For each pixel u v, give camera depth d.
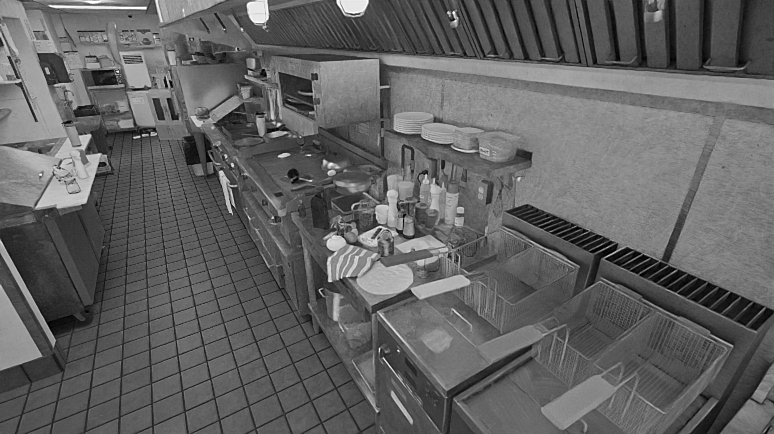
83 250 2.641
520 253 1.353
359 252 1.705
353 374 1.903
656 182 1.216
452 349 1.199
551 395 1.044
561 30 1.206
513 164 1.571
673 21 0.975
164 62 7.834
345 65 2.189
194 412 1.993
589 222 1.454
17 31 4.208
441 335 1.252
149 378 2.195
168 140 7.169
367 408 2.001
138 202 4.515
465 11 1.464
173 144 6.895
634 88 1.138
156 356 2.344
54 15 6.615
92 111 6.060
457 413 1.020
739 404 1.166
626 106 1.239
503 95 1.663
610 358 0.985
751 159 1.003
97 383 2.167
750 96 0.921
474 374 1.094
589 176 1.408
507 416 0.987
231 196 3.536
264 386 2.134
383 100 2.547
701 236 1.145
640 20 1.035
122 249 3.526
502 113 1.693
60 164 2.976
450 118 2.004
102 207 4.397
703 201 1.119
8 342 2.049
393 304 1.379
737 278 1.093
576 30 1.161
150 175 5.383
